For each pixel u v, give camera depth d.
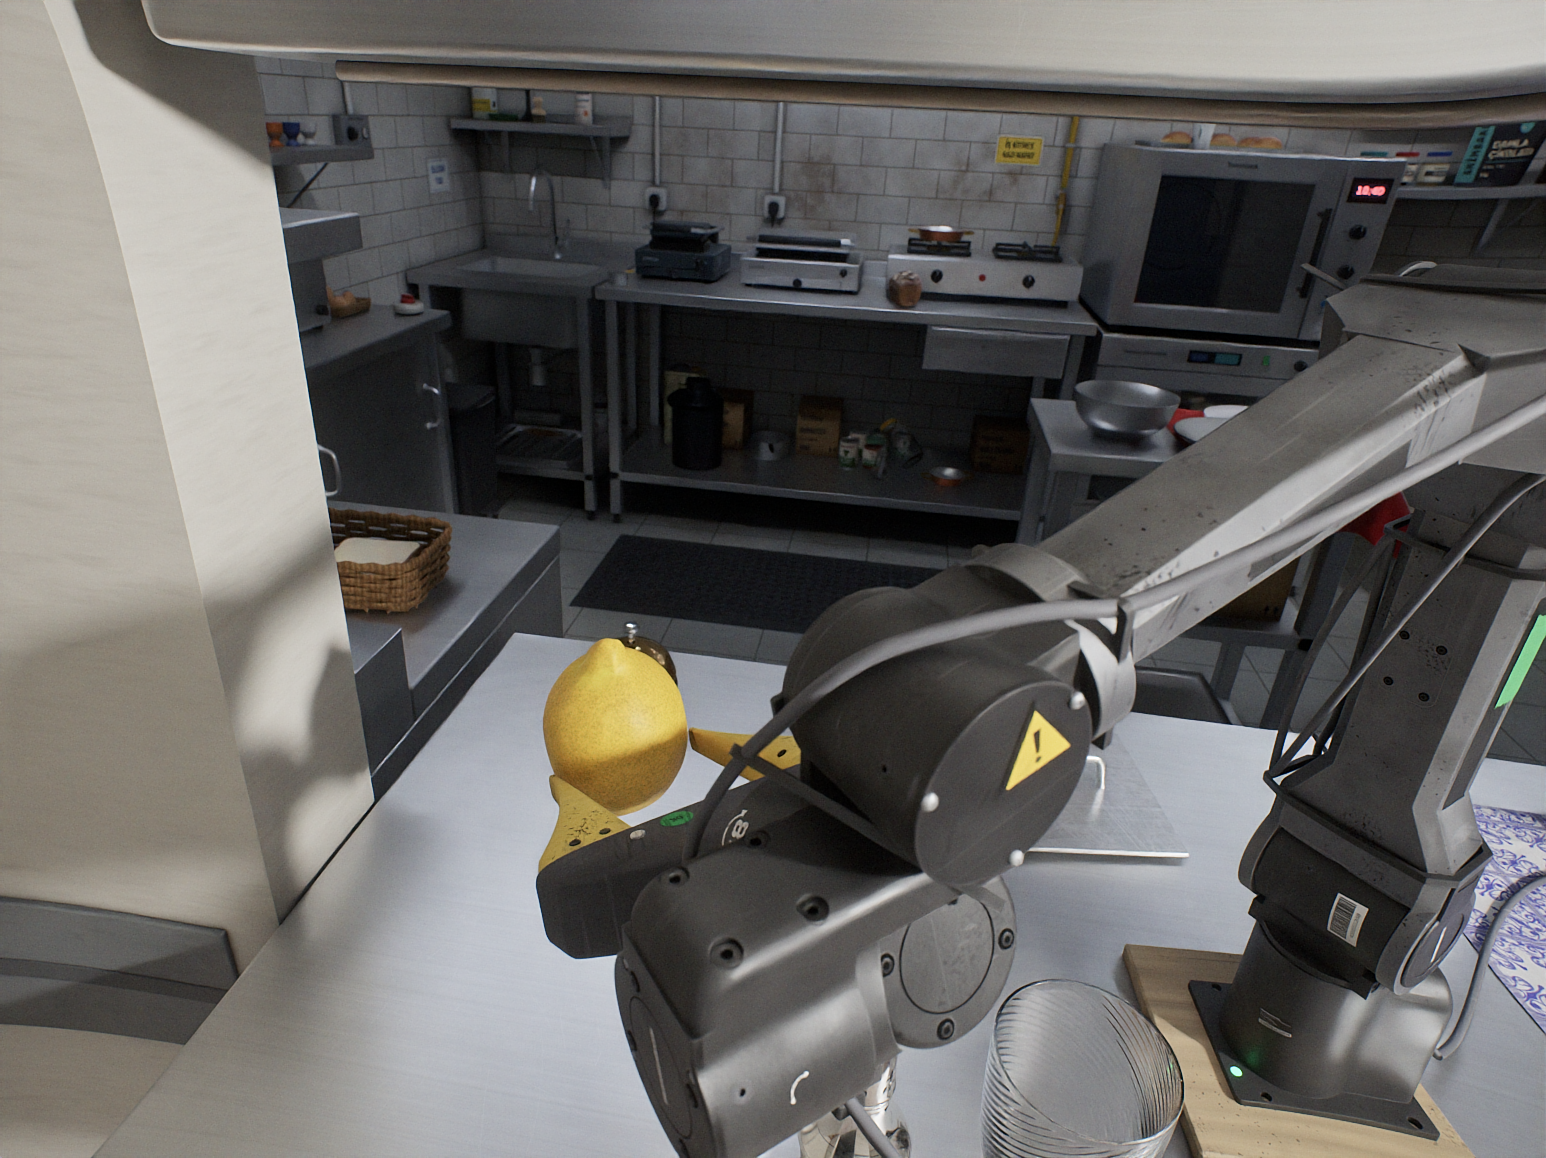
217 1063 0.513
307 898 0.621
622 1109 0.500
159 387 0.458
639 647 0.825
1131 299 3.014
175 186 0.453
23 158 0.416
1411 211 3.353
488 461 3.349
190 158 0.461
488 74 0.421
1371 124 0.376
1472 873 0.429
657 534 3.574
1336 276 2.889
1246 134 3.334
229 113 0.483
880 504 3.432
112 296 0.437
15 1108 0.741
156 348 0.453
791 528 3.686
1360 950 0.458
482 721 0.804
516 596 1.247
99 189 0.416
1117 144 3.210
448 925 0.606
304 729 0.613
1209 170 2.825
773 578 3.254
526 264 3.755
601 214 3.821
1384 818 0.440
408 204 3.315
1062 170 3.479
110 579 0.510
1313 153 3.325
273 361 0.541
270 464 0.548
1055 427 1.957
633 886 0.314
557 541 1.383
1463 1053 0.561
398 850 0.664
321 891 0.627
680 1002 0.212
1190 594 0.242
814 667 0.233
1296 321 2.961
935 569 3.395
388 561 1.153
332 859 0.655
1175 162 2.831
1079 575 0.233
